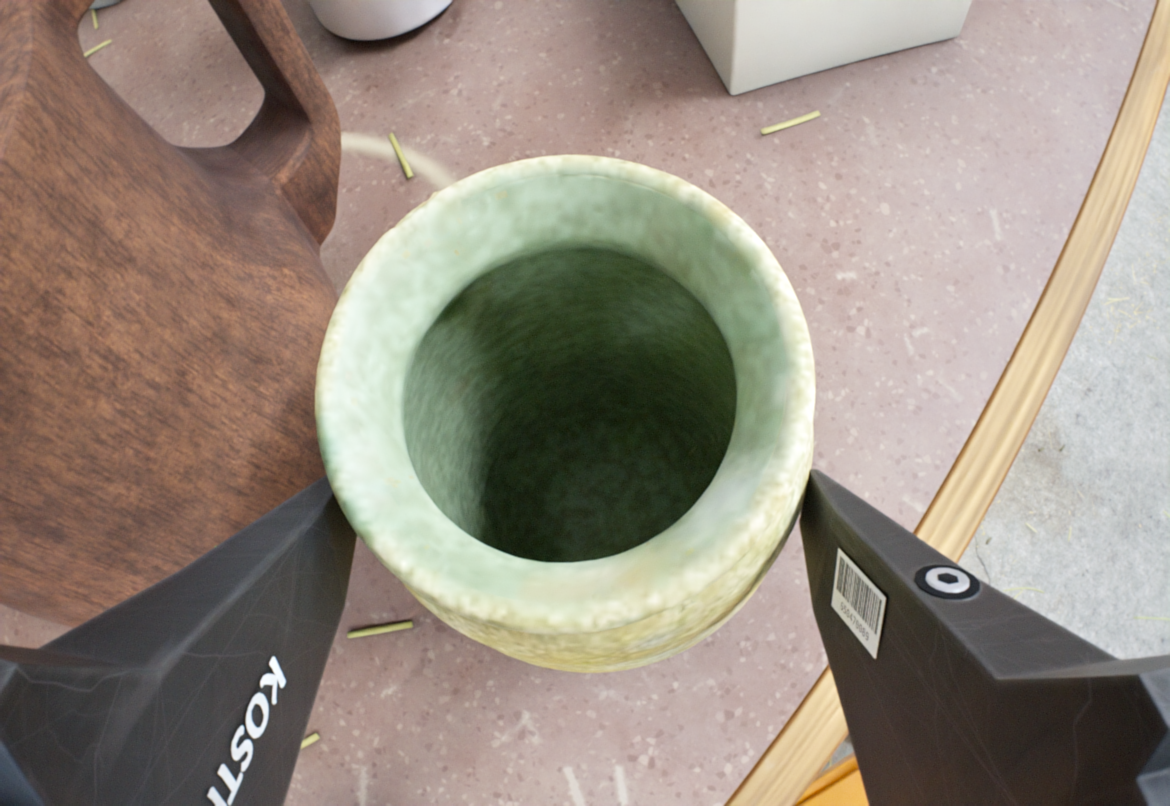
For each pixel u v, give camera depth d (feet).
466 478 0.633
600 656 0.385
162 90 1.027
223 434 0.520
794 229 0.853
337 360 0.362
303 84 0.582
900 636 0.299
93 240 0.386
